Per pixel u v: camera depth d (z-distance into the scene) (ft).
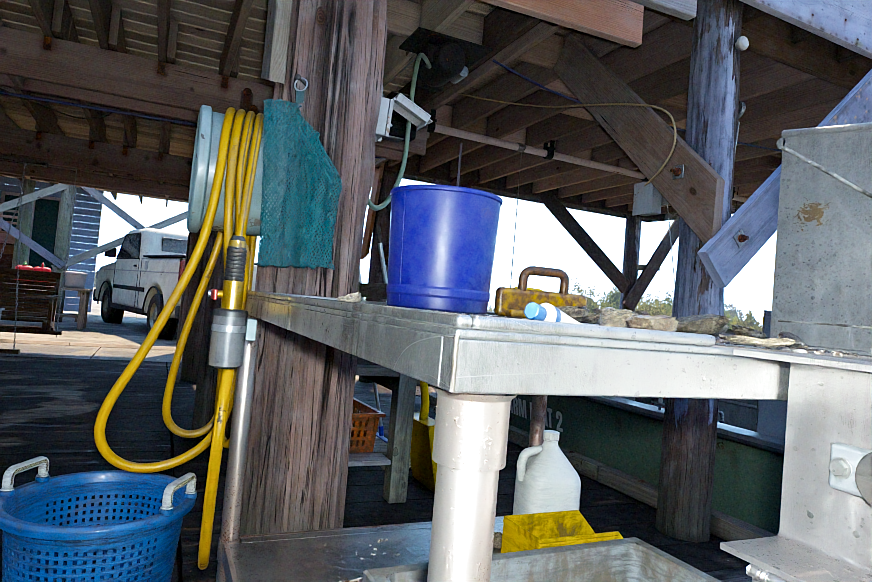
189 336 18.937
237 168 4.764
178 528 5.091
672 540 8.589
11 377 16.789
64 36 10.928
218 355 3.545
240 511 4.655
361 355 1.760
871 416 1.414
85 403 14.258
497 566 2.920
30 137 16.983
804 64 10.775
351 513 8.537
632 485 10.495
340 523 5.488
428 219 4.520
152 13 11.123
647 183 9.642
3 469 9.099
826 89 12.552
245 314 3.625
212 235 19.078
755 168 18.223
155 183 25.182
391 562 4.503
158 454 10.600
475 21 10.232
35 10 9.671
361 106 5.367
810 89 12.871
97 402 14.488
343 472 5.492
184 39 12.151
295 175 5.103
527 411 14.924
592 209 27.069
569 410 13.357
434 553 1.321
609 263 26.269
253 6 10.576
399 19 9.841
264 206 4.860
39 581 4.397
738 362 1.551
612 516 9.410
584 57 11.458
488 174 22.969
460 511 1.291
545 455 5.050
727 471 9.641
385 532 5.076
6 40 10.422
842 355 1.810
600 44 11.446
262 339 5.312
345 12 5.333
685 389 1.476
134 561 4.639
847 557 1.433
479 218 4.588
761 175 19.439
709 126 8.903
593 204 26.019
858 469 1.377
